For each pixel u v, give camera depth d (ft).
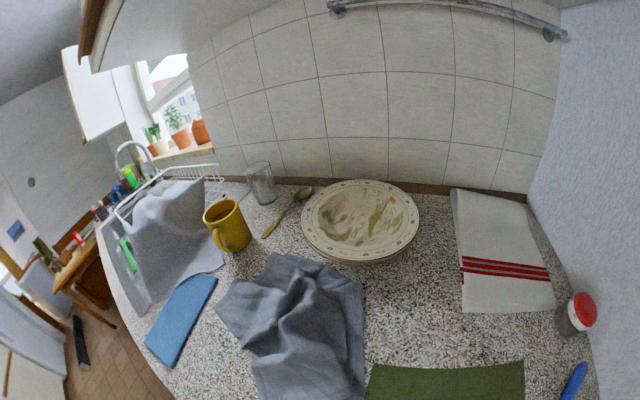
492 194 1.101
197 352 0.603
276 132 1.576
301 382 0.486
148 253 0.930
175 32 0.752
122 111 2.411
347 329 0.677
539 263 0.529
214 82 1.432
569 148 0.405
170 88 2.346
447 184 1.271
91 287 2.725
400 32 0.776
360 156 1.441
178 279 1.000
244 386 0.484
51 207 2.002
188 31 0.837
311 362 0.500
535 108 0.582
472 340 0.455
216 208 1.213
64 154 2.403
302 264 1.032
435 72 0.849
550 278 0.428
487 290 0.592
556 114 0.469
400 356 0.526
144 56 0.814
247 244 1.222
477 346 0.422
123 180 2.955
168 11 0.480
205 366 0.545
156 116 3.182
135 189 2.823
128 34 0.439
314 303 0.697
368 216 1.180
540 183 0.751
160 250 1.029
